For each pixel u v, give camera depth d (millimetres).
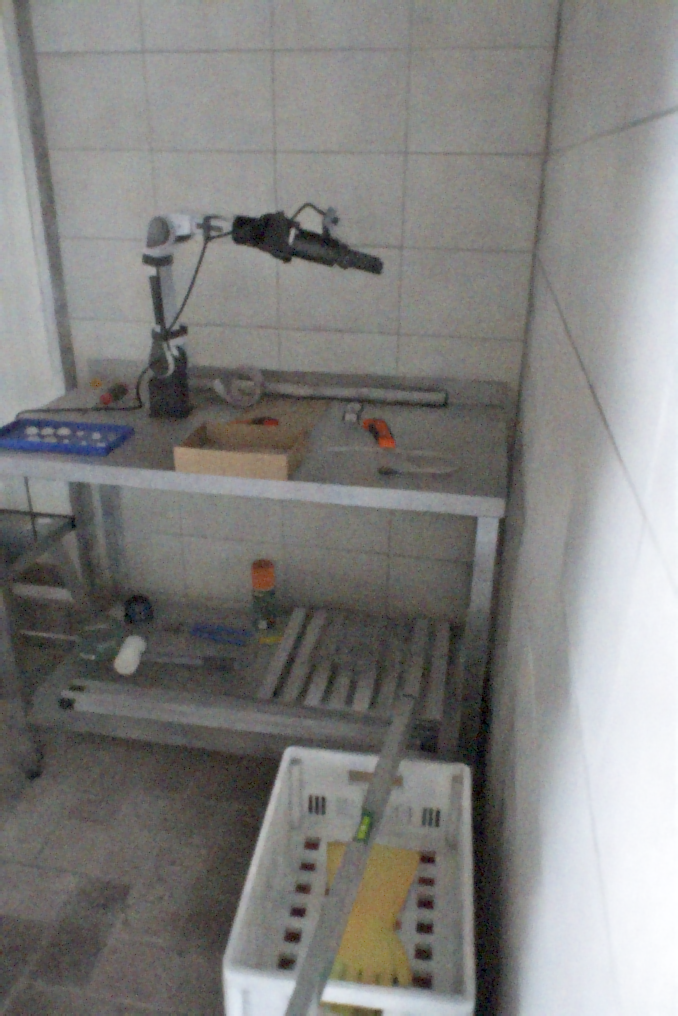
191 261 1928
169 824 1781
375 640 2043
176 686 1940
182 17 1716
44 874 1652
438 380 1909
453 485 1430
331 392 1927
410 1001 896
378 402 1924
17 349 2040
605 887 432
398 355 1926
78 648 2043
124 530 2281
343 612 2200
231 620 2225
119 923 1547
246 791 1878
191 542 2254
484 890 1571
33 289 1966
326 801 1307
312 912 1175
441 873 1243
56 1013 1382
